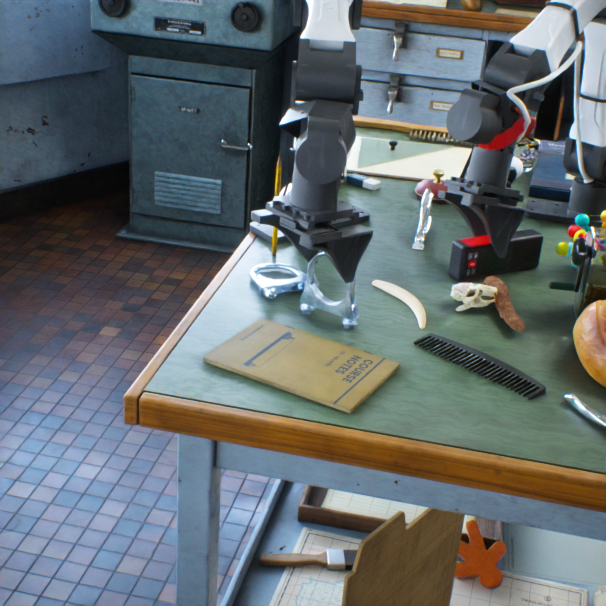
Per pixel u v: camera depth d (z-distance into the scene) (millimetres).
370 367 1238
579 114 1648
